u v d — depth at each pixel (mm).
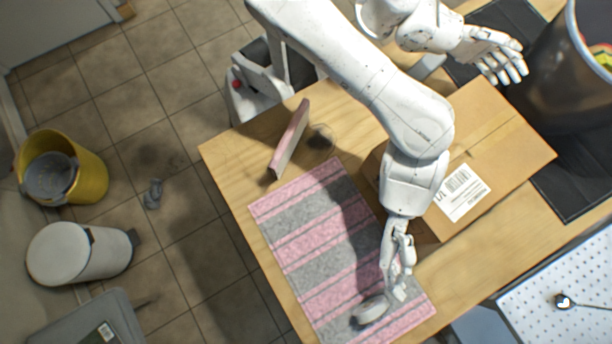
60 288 1418
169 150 1743
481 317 1312
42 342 1110
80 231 1275
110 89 1838
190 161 1726
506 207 736
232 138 781
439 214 593
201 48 1904
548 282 828
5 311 1128
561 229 723
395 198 524
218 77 1854
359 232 719
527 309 812
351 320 673
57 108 1809
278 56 965
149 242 1619
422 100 445
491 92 656
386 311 677
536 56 650
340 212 730
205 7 1978
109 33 1933
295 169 761
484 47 626
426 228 605
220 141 779
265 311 1534
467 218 591
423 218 592
